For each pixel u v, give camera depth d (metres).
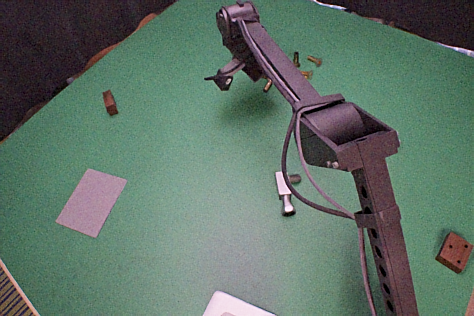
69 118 1.042
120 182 0.880
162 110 1.027
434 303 0.640
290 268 0.719
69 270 0.747
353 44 1.149
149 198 0.849
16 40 0.924
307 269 0.715
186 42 1.221
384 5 1.188
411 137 0.897
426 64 1.068
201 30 1.259
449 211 0.759
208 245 0.765
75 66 1.152
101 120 1.024
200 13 1.332
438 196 0.786
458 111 0.939
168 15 1.344
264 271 0.720
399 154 0.868
